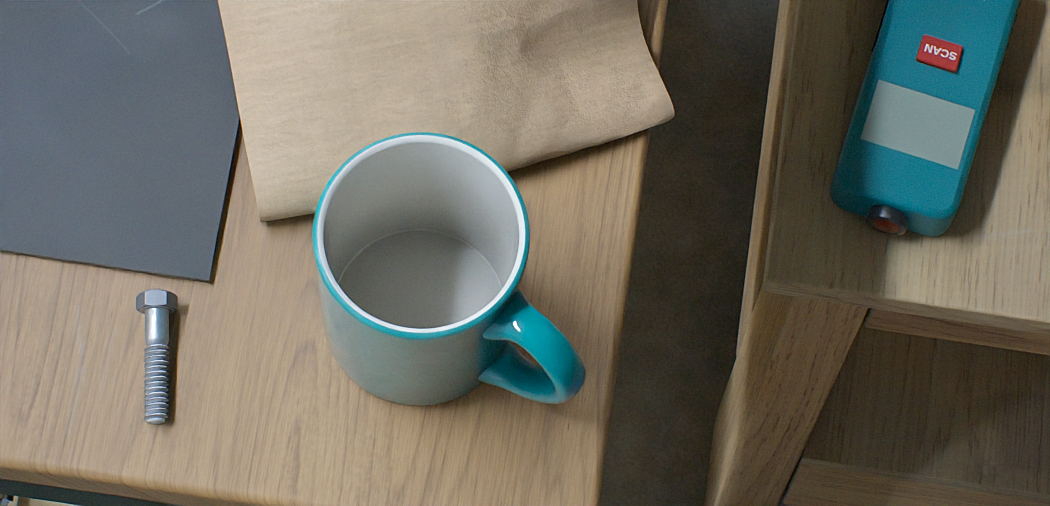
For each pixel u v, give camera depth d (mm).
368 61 1196
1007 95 1483
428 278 1201
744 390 1781
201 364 1192
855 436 1788
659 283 2061
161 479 1176
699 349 2046
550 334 1113
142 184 1213
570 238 1217
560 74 1219
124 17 1237
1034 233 1459
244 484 1176
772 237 1454
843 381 1799
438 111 1198
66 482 1186
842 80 1483
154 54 1232
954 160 1438
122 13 1238
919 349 1808
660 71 2114
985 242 1457
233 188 1218
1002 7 1466
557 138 1213
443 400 1182
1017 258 1455
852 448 1785
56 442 1179
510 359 1173
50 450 1178
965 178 1437
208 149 1219
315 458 1181
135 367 1191
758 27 2129
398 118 1199
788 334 1576
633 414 2028
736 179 2089
